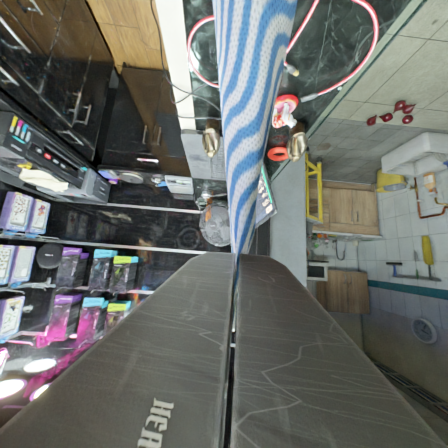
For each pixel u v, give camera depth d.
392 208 2.900
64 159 1.055
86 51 1.137
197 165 0.774
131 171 1.294
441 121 1.841
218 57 0.081
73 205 1.452
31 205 1.208
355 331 3.246
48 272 1.353
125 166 1.313
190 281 0.059
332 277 3.114
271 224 1.689
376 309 3.026
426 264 2.387
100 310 1.237
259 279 0.060
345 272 3.141
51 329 1.194
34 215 1.230
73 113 1.077
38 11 0.798
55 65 0.936
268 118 0.073
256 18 0.066
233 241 0.074
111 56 1.465
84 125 1.174
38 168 0.904
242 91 0.069
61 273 1.247
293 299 0.053
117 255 1.389
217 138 0.517
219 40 0.078
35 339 1.270
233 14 0.068
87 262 1.380
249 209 0.071
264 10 0.065
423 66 1.367
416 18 1.113
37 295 1.321
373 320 3.062
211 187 1.055
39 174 0.973
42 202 1.287
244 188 0.070
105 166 1.290
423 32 1.175
